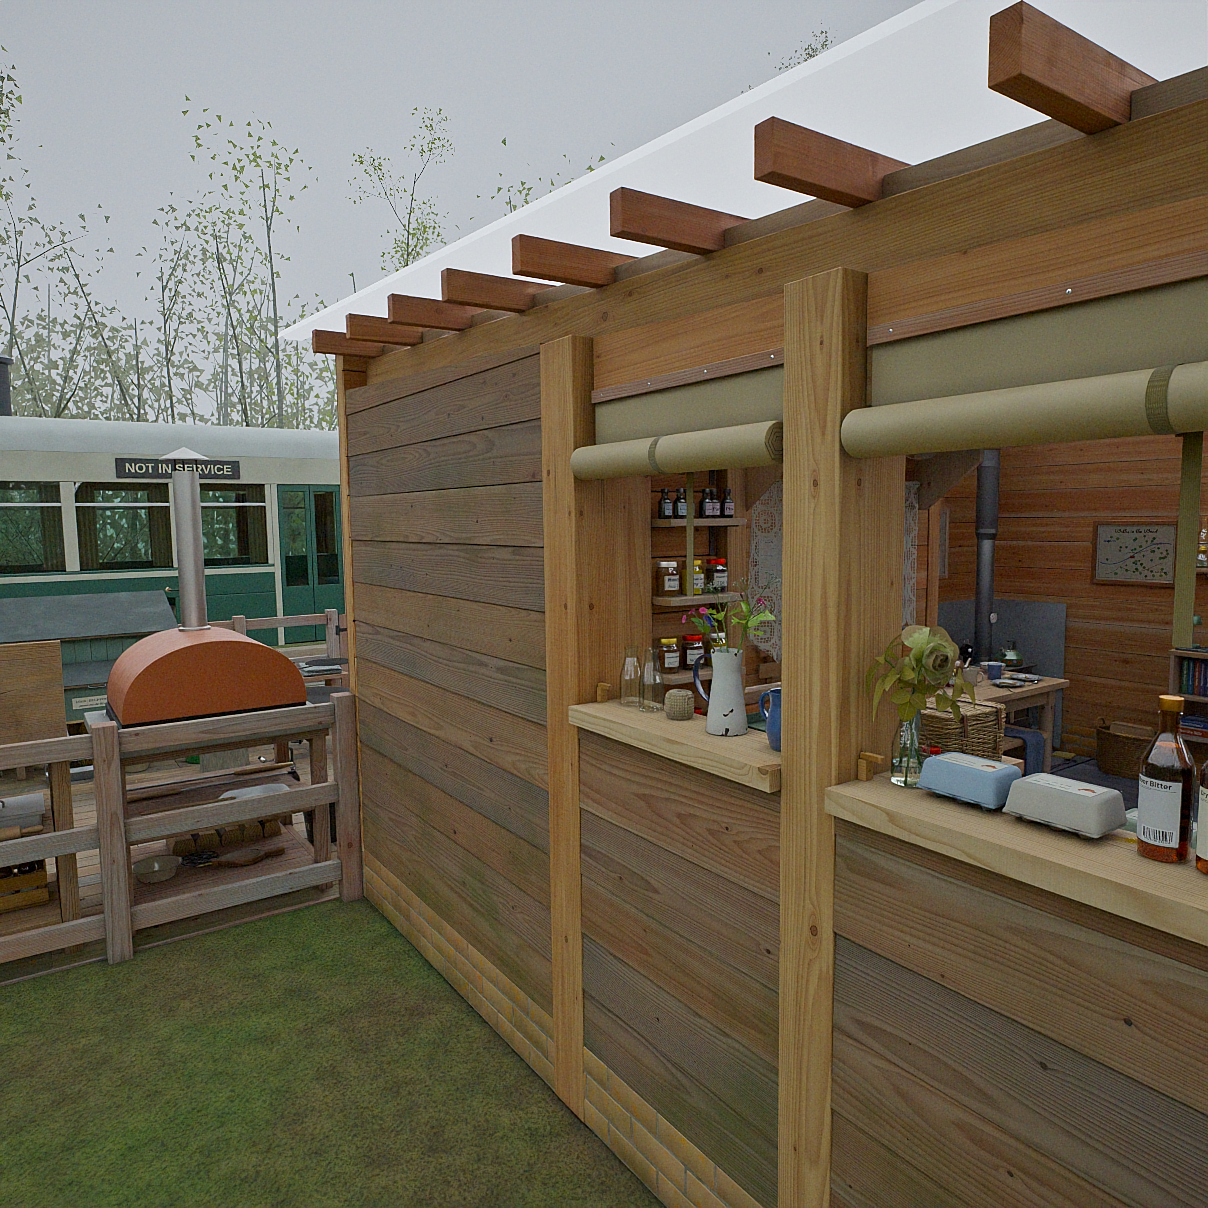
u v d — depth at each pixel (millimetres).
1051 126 1388
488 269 2623
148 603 6839
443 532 3109
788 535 1733
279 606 9899
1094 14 1167
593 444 2401
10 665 3415
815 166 1551
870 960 1644
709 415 1991
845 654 1666
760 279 1892
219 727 3744
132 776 6156
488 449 2788
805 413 1676
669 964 2165
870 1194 1678
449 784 3216
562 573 2453
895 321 1549
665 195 1924
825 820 1703
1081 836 1381
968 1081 1482
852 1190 1715
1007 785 1508
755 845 1879
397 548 3503
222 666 3916
